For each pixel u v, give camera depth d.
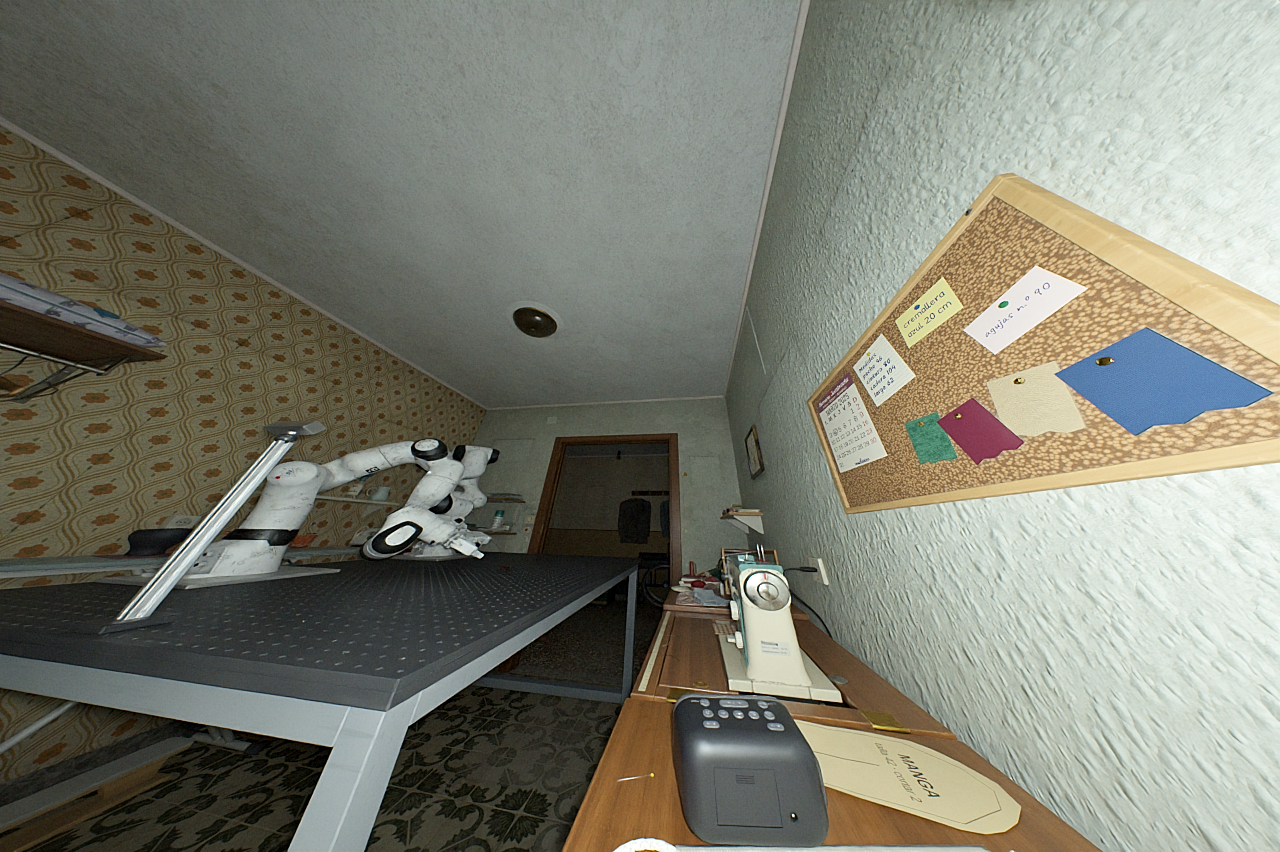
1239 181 0.168
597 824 0.239
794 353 0.870
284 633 0.362
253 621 0.402
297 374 1.536
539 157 0.950
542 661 1.842
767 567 0.570
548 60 0.753
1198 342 0.179
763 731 0.261
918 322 0.390
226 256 1.310
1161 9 0.191
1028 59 0.263
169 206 1.129
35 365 0.919
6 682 0.326
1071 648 0.258
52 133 0.922
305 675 0.275
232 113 0.866
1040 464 0.264
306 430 0.529
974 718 0.355
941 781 0.289
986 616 0.333
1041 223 0.249
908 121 0.401
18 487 0.886
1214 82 0.174
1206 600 0.187
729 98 0.810
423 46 0.736
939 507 0.388
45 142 0.945
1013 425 0.282
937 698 0.410
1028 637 0.291
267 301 1.441
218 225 1.196
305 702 0.272
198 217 1.167
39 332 0.822
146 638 0.336
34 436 0.911
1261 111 0.161
